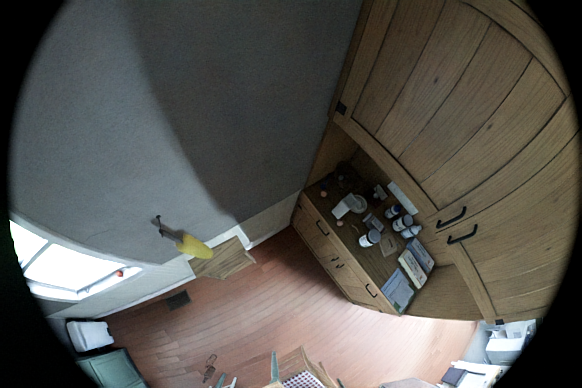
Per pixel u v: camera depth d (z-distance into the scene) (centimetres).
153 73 18.6
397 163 44.8
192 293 125.8
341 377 87.2
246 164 56.7
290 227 184.9
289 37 29.0
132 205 33.7
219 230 85.8
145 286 81.3
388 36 28.6
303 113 53.9
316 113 58.1
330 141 78.8
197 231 70.7
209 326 109.5
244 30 22.9
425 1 15.8
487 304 19.9
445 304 48.0
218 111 34.3
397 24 24.8
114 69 12.7
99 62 9.8
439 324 115.5
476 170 24.3
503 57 9.2
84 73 8.5
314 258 168.3
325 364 98.6
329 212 104.9
